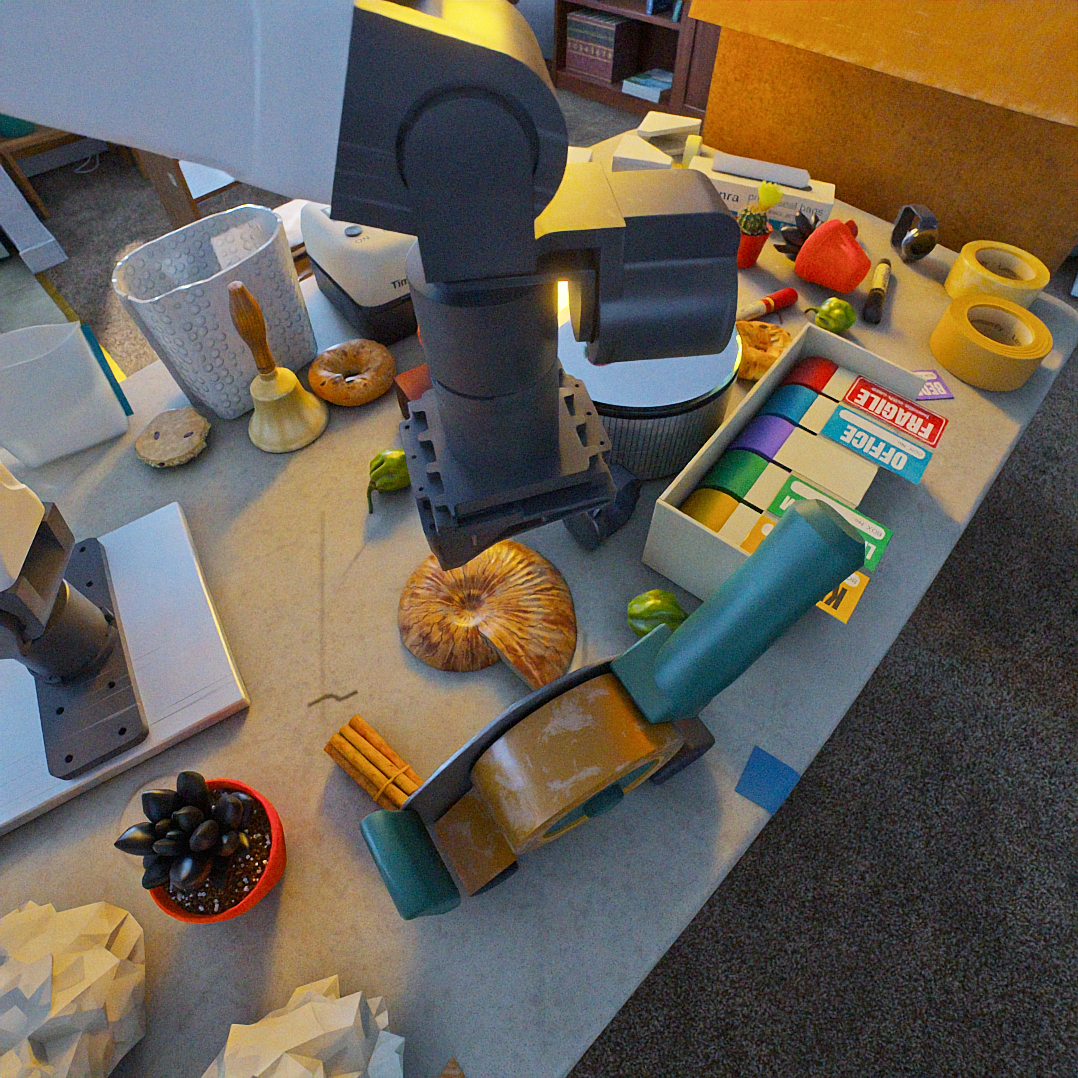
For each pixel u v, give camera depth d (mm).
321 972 345
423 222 175
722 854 386
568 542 526
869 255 793
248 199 2371
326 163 163
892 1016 896
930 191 840
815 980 920
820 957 941
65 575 476
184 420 585
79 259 2147
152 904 363
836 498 476
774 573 269
